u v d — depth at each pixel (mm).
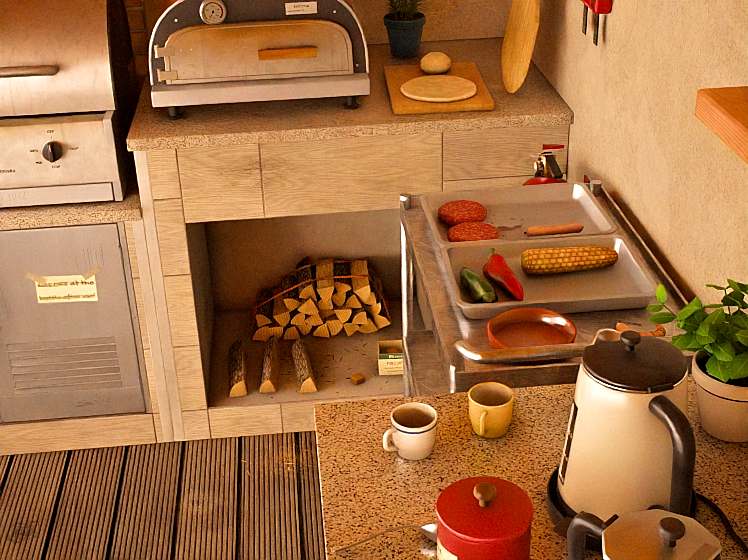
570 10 2623
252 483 2854
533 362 1763
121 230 2721
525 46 2676
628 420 1213
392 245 3431
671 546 893
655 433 1219
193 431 3015
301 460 2934
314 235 3390
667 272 2069
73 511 2775
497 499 1160
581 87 2575
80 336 2846
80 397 2932
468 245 2097
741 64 1670
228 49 2631
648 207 2153
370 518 1346
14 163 2634
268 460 2941
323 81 2654
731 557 1265
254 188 2698
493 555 1124
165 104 2640
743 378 1426
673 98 1972
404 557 1282
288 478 2869
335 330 3308
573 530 964
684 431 1154
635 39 2159
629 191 2266
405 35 3063
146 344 2874
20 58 2602
